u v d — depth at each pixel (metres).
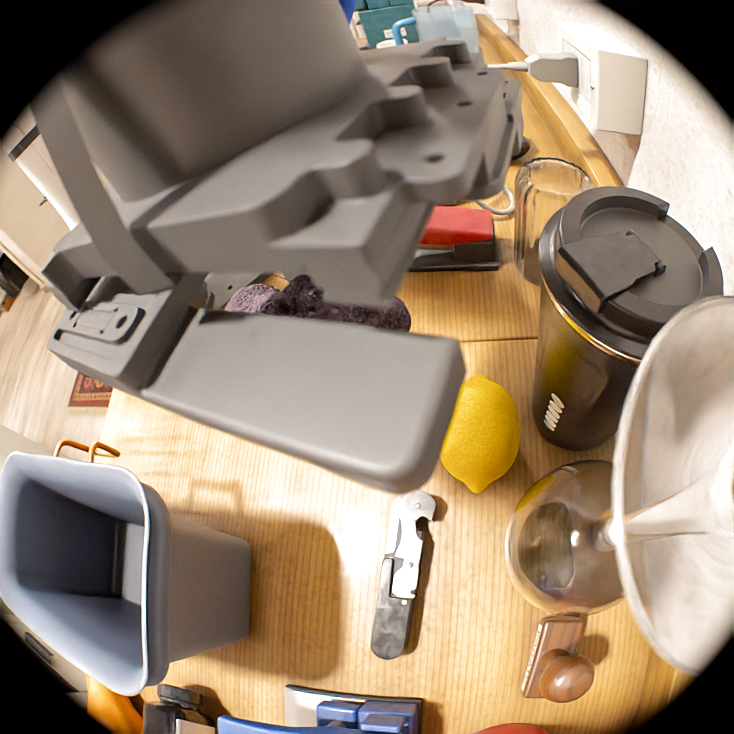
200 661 0.246
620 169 0.289
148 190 0.053
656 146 0.203
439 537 0.257
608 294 0.114
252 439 0.054
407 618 0.221
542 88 0.394
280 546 0.279
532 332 0.305
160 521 0.169
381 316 0.145
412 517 0.251
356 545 0.268
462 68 0.064
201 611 0.199
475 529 0.253
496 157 0.062
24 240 1.978
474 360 0.307
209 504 0.308
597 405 0.171
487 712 0.188
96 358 0.065
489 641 0.215
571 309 0.132
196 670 0.242
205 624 0.198
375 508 0.277
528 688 0.177
